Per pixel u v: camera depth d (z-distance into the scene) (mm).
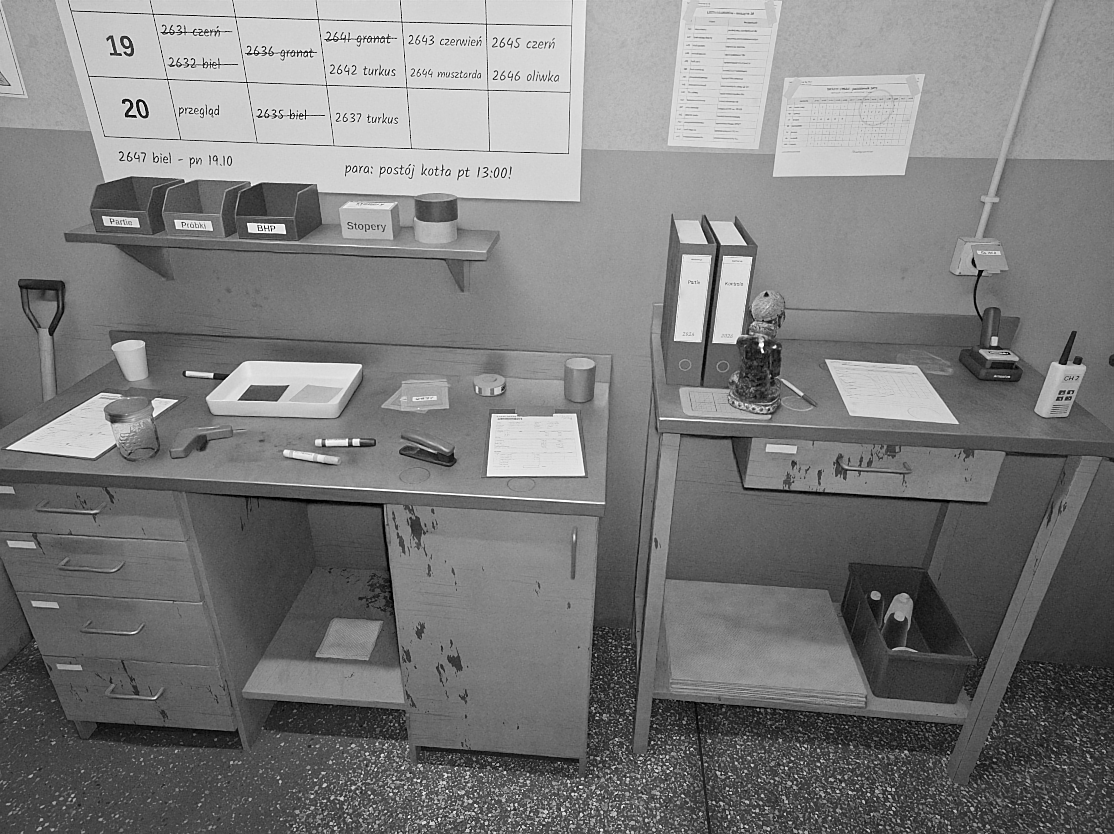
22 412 2216
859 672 2016
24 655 2284
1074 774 1980
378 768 1947
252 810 1842
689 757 1992
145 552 1669
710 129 1696
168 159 1824
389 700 1903
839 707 1911
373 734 2040
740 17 1590
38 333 2008
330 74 1703
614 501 2190
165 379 1962
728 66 1634
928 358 1793
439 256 1682
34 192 1901
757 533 2200
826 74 1627
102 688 1890
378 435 1710
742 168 1730
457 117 1722
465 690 1791
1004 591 2222
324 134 1765
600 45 1636
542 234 1840
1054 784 1952
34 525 1658
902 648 2027
